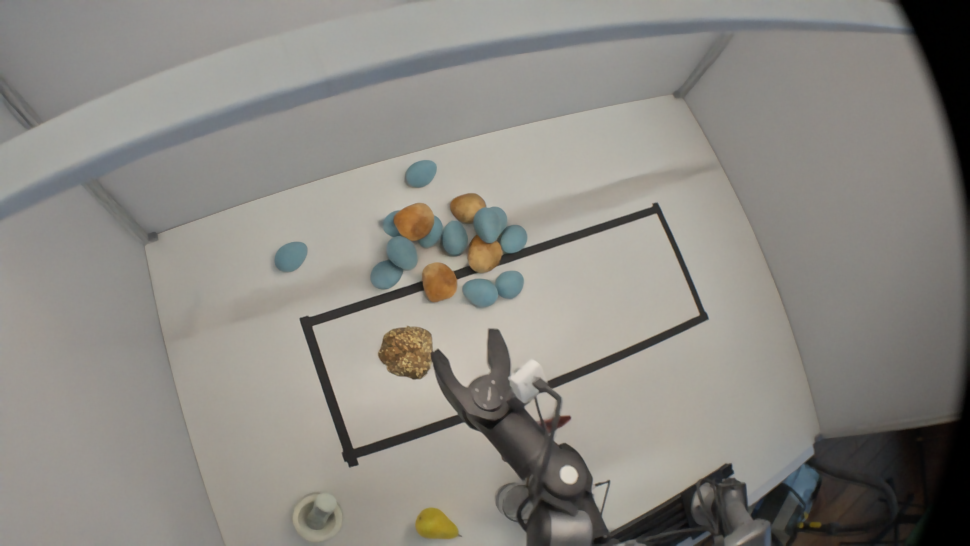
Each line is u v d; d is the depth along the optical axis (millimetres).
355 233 1204
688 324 1161
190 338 1134
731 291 1187
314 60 223
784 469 1062
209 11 642
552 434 527
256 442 1079
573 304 1170
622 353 1141
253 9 670
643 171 1269
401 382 1119
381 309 1159
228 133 940
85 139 212
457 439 1089
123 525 627
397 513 1046
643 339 1150
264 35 730
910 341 727
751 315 1170
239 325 1144
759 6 254
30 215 635
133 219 1091
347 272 1180
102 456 650
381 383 1118
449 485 1063
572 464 618
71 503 520
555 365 1132
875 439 1865
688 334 1155
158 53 679
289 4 685
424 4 234
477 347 1141
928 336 668
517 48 239
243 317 1149
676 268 1199
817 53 794
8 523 386
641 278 1190
